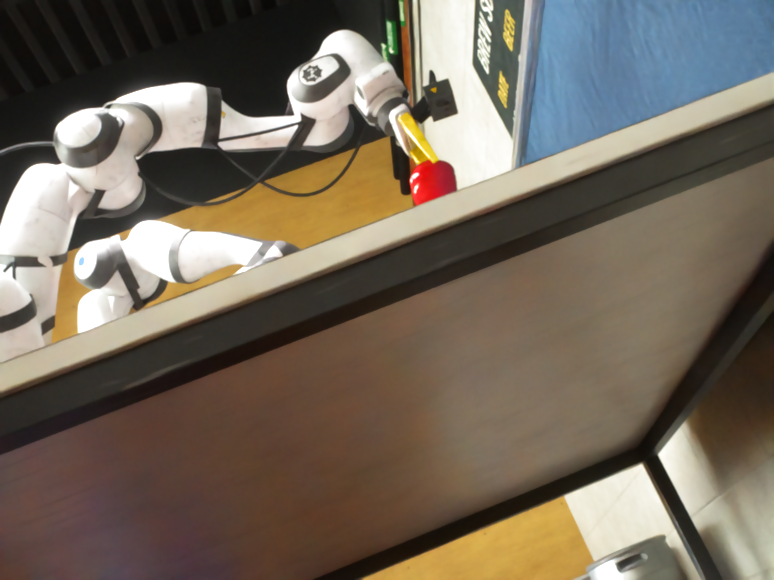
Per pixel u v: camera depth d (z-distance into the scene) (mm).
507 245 869
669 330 1487
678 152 890
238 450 1217
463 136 3574
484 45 2827
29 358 845
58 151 1519
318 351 1025
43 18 4929
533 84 2217
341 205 4862
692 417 2336
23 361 844
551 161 885
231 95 5194
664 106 1594
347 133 1691
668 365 1693
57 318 4697
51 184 1546
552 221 871
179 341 851
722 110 893
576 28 1841
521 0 2382
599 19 1720
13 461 978
